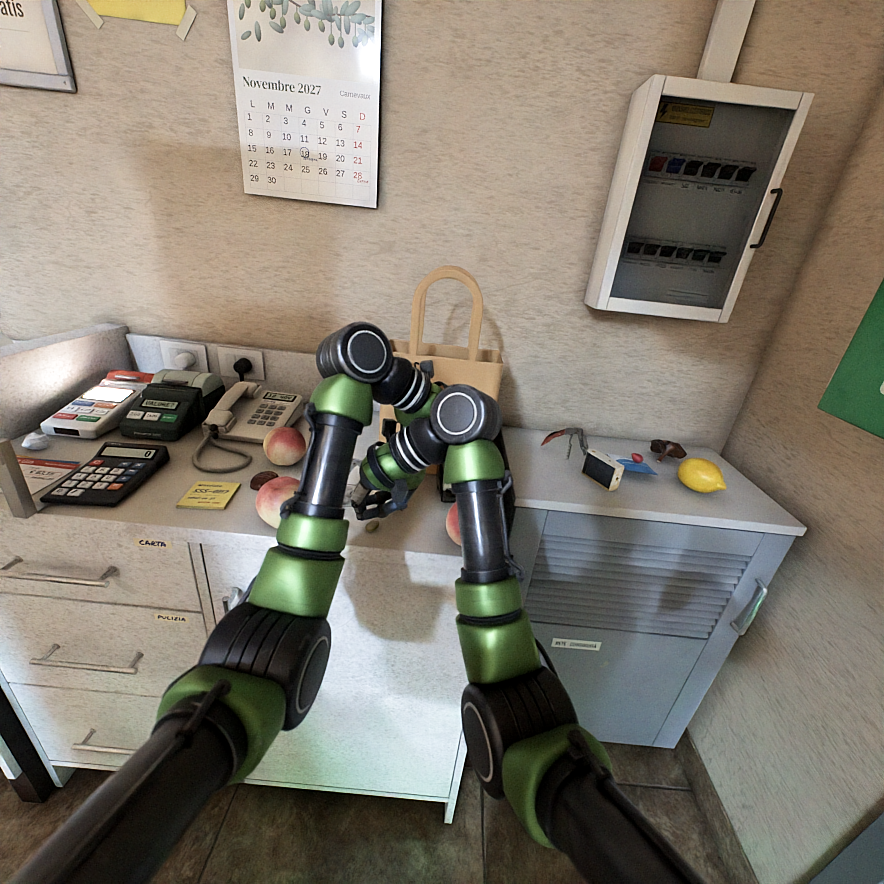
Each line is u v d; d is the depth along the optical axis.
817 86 0.847
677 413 1.156
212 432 0.896
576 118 0.882
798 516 0.926
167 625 0.768
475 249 0.996
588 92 0.863
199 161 0.938
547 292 1.032
